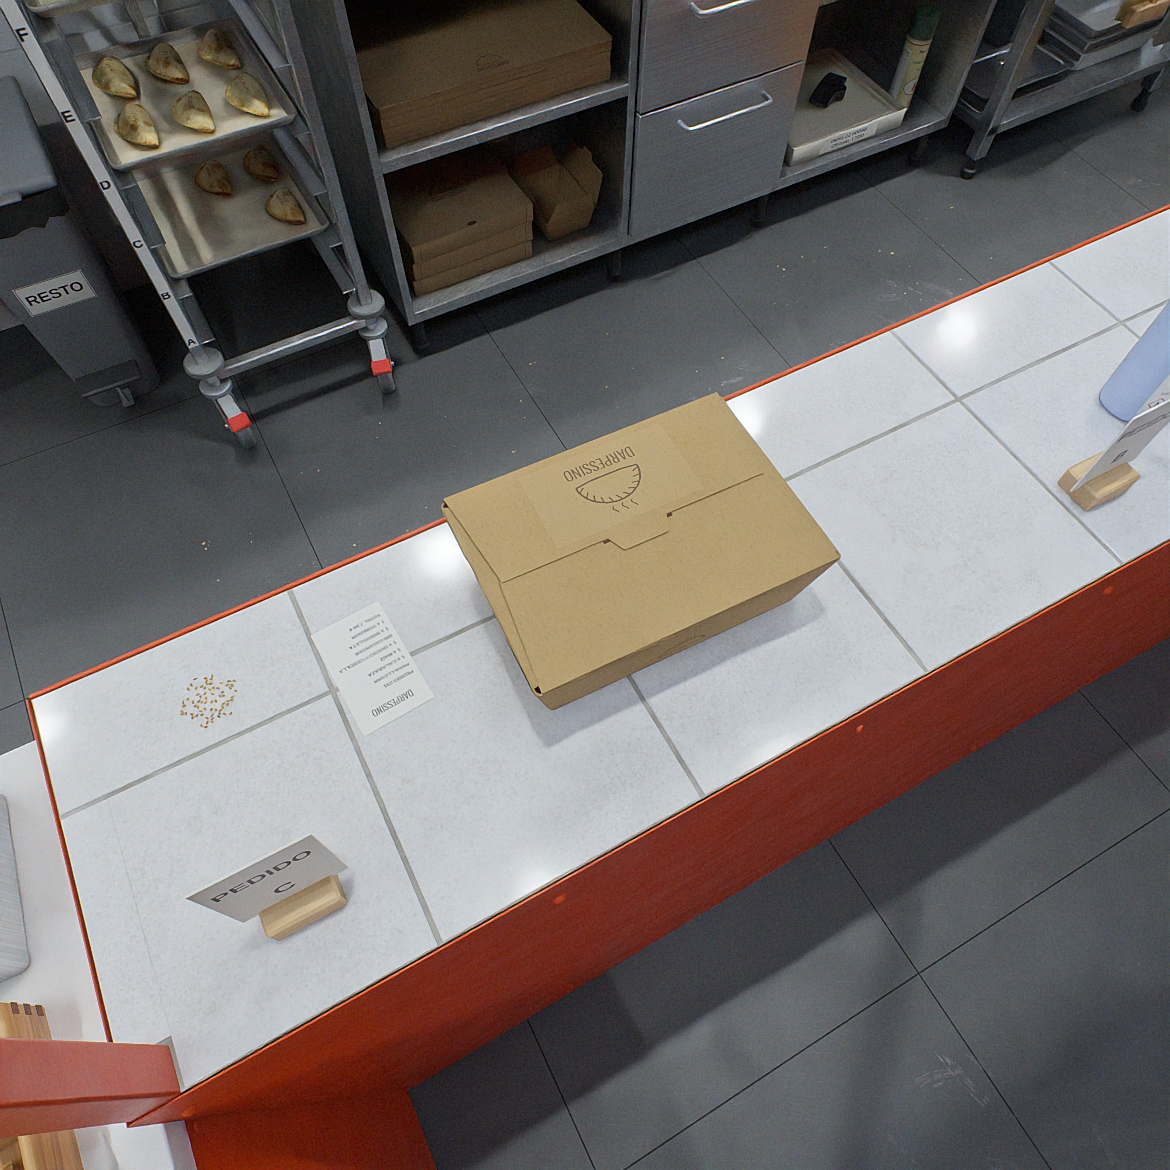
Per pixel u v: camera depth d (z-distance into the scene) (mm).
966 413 765
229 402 1822
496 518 611
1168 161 2459
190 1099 523
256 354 1822
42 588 1757
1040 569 685
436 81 1609
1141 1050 1360
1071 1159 1289
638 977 1405
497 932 596
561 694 578
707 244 2283
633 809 589
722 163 2016
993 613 665
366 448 1940
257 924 551
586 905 705
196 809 587
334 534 1826
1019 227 2320
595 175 2007
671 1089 1328
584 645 564
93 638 1702
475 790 595
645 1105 1318
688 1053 1352
